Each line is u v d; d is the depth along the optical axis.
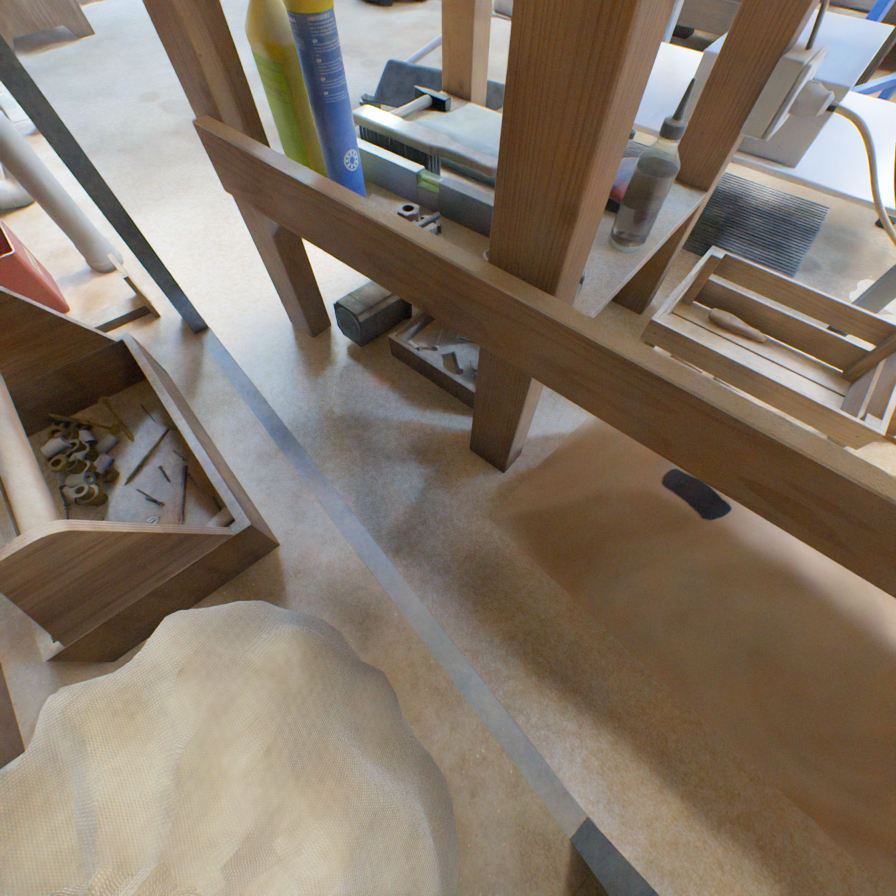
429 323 0.877
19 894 0.183
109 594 0.374
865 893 0.460
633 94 0.258
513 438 0.604
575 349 0.365
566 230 0.317
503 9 1.833
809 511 0.323
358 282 0.955
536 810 0.400
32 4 1.528
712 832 0.484
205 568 0.448
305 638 0.293
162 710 0.231
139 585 0.393
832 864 0.472
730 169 1.222
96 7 1.842
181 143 1.259
